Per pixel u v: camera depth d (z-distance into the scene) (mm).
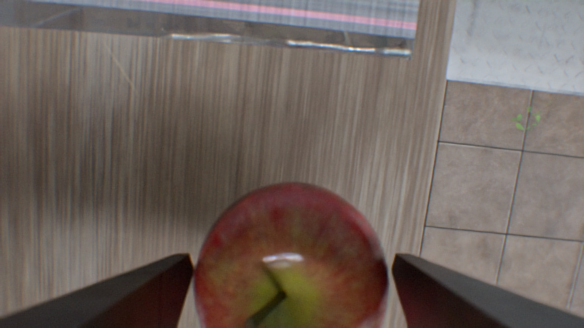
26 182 206
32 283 215
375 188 205
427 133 200
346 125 200
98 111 200
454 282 79
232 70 197
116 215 208
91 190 206
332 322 96
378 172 204
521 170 1046
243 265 99
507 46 985
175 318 99
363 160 203
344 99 198
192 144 202
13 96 199
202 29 193
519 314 59
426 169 203
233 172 204
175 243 211
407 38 193
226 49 195
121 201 207
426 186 205
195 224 209
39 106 200
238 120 200
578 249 1079
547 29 971
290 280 104
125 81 198
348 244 100
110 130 202
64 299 66
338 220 104
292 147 202
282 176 204
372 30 191
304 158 203
